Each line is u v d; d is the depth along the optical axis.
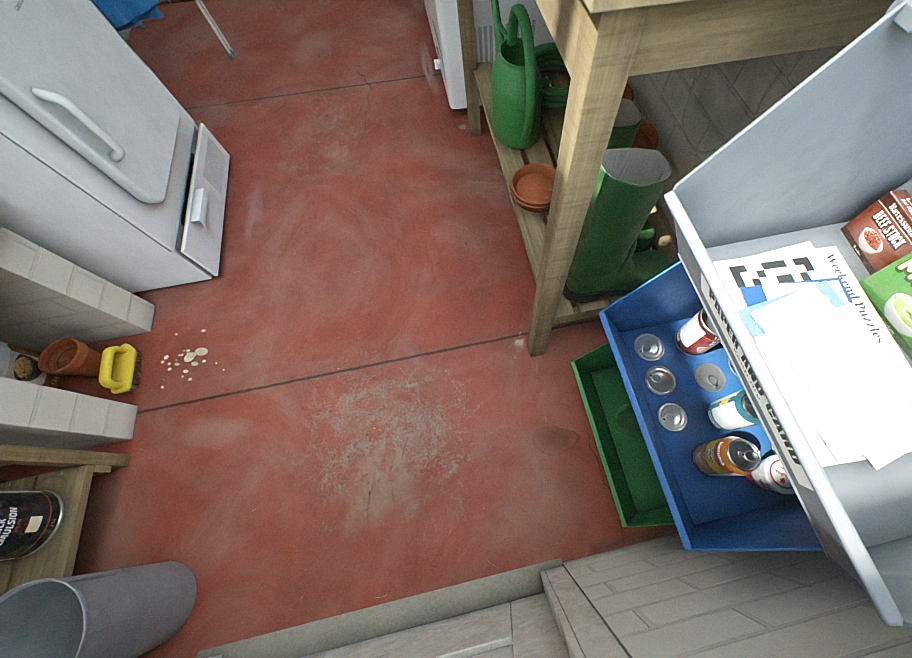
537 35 1.249
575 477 0.933
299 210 1.276
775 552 0.598
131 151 0.893
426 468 0.941
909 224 0.440
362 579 0.846
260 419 0.991
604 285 0.805
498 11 0.996
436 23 1.232
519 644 0.591
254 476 0.934
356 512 0.901
